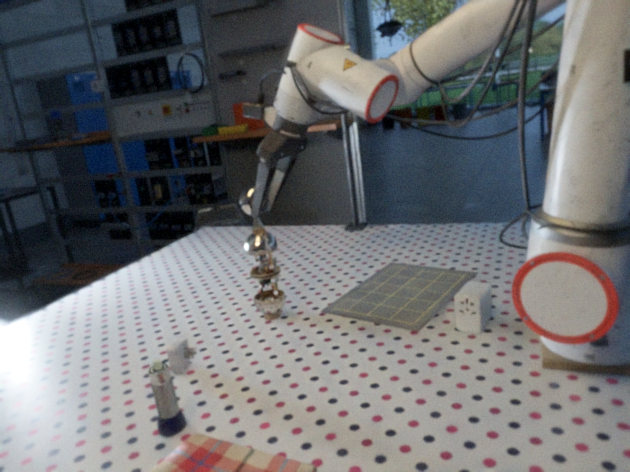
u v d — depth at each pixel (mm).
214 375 845
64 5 6319
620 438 588
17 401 843
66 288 4119
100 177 3484
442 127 12649
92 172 6107
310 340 921
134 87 3105
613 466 550
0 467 681
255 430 691
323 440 654
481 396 699
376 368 803
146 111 3169
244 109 896
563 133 556
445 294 1031
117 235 3598
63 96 5852
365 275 1199
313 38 773
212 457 634
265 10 2654
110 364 929
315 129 2468
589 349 711
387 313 981
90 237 5804
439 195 5601
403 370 787
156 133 3181
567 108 545
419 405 698
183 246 1658
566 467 557
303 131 870
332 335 929
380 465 598
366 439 645
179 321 1078
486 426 639
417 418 672
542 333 615
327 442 649
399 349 850
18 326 1166
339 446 639
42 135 6039
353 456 618
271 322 1016
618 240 553
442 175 6679
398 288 1092
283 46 2641
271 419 710
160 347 971
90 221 6303
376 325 945
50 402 827
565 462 565
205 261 1468
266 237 978
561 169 566
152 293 1266
